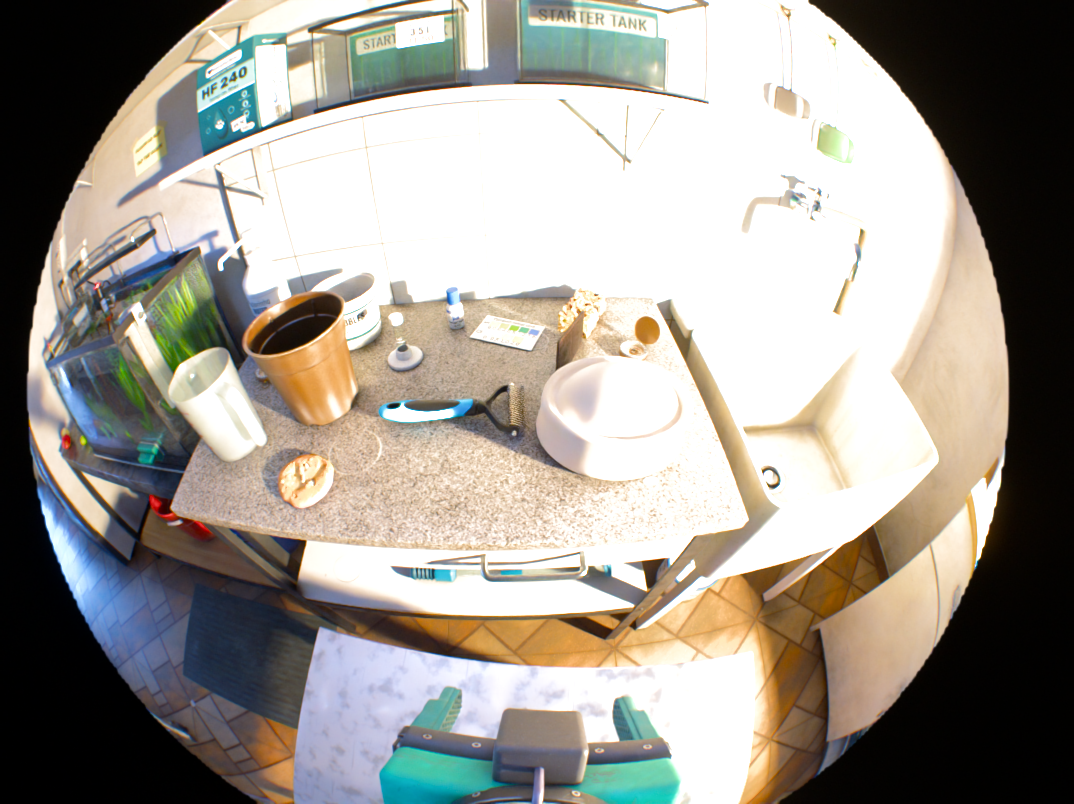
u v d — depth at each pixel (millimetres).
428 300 817
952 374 706
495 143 593
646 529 445
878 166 512
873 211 598
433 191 652
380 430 565
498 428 548
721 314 773
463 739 119
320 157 580
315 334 599
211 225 640
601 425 463
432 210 679
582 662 1005
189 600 1022
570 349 637
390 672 399
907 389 985
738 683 358
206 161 367
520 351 687
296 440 550
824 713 655
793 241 697
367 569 832
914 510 877
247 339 484
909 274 703
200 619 973
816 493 779
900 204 562
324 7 354
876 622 605
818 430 914
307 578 800
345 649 416
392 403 562
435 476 508
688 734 318
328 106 389
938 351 784
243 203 616
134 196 518
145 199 538
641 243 730
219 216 630
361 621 1092
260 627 1014
